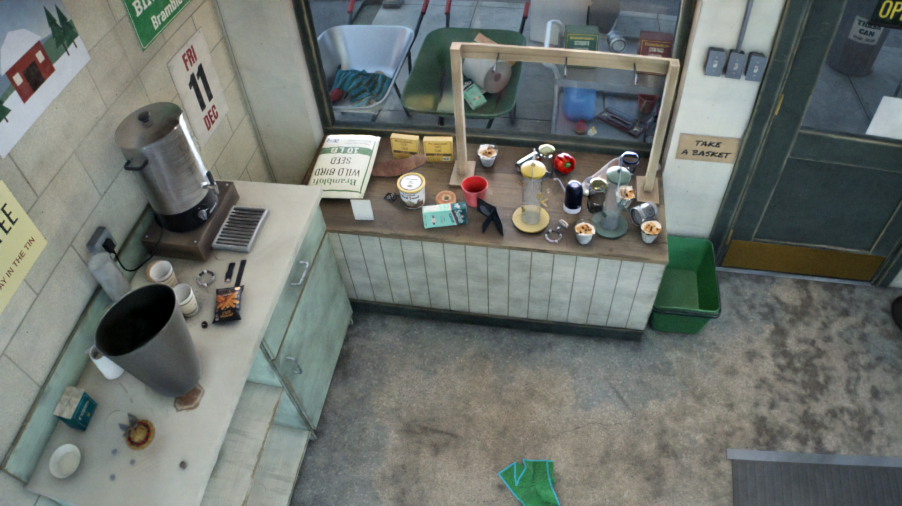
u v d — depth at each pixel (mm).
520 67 3295
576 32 2642
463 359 2806
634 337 2793
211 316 1906
